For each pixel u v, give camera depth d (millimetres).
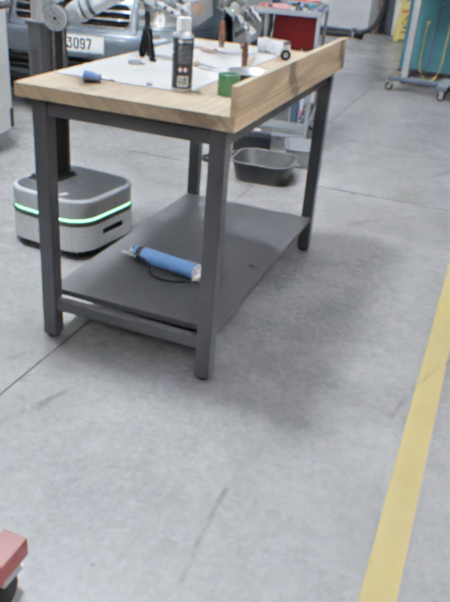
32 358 2336
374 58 8902
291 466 1951
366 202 3969
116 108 1971
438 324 2745
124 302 2365
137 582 1571
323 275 3070
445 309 2863
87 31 4717
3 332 2467
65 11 2572
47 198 2217
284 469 1938
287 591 1578
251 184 4108
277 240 2938
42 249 2311
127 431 2035
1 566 1400
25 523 1701
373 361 2469
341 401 2242
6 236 3201
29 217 3045
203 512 1774
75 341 2448
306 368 2399
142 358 2382
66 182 3117
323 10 4772
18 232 3126
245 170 4089
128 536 1687
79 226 2962
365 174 4444
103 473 1873
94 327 2541
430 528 1780
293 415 2159
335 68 2812
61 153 3101
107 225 3080
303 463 1965
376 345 2569
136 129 2009
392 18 11157
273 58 2778
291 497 1843
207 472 1905
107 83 2125
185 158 4477
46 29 2814
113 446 1973
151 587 1562
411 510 1831
